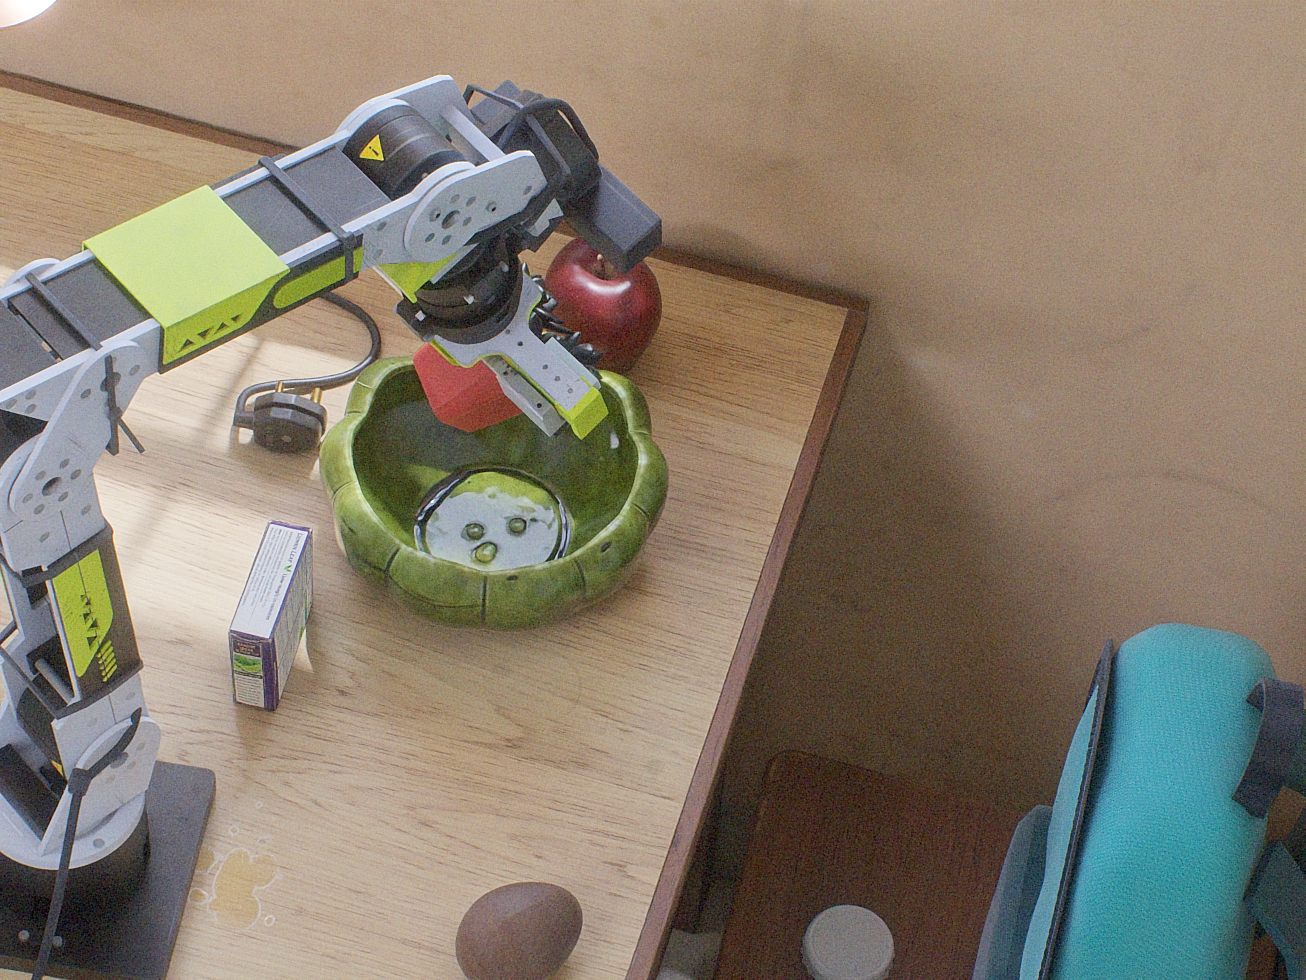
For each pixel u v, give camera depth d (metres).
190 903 2.061
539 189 1.865
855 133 2.268
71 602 1.821
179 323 1.723
